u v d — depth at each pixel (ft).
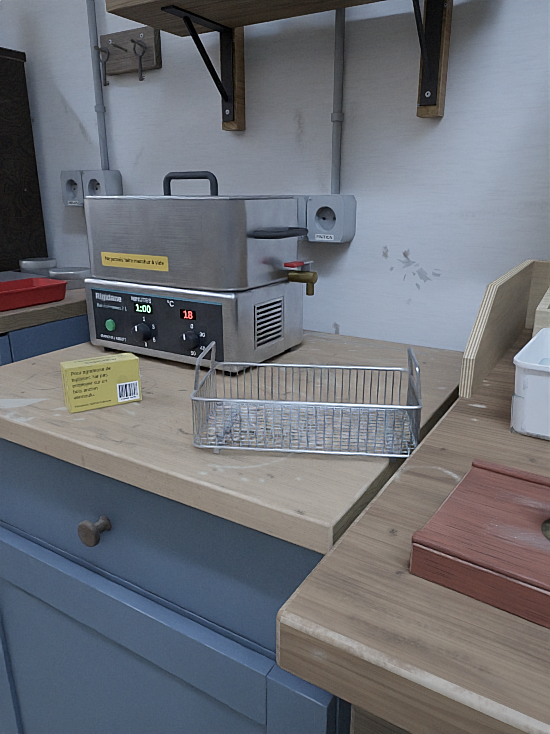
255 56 3.177
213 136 3.460
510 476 1.175
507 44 2.526
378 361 2.750
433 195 2.865
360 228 3.117
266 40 3.118
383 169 2.965
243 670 1.788
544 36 2.446
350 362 2.735
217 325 2.441
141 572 2.059
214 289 2.406
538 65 2.485
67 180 4.012
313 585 0.949
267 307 2.594
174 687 2.055
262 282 2.523
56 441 1.943
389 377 2.515
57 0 3.828
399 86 2.814
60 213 4.371
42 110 4.180
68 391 2.084
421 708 0.783
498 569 0.876
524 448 1.450
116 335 2.800
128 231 2.574
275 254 2.580
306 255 3.338
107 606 2.110
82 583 2.160
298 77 3.077
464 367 1.786
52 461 2.176
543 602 0.846
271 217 2.502
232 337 2.420
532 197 2.633
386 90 2.852
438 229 2.897
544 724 0.702
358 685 0.835
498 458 1.397
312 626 0.862
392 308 3.141
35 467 2.252
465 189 2.778
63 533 2.271
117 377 2.165
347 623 0.866
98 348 2.989
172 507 1.871
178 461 1.739
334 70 2.905
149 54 3.464
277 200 2.522
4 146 3.973
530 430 1.498
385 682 0.806
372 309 3.206
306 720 1.692
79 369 2.083
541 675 0.772
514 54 2.522
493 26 2.536
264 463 1.725
